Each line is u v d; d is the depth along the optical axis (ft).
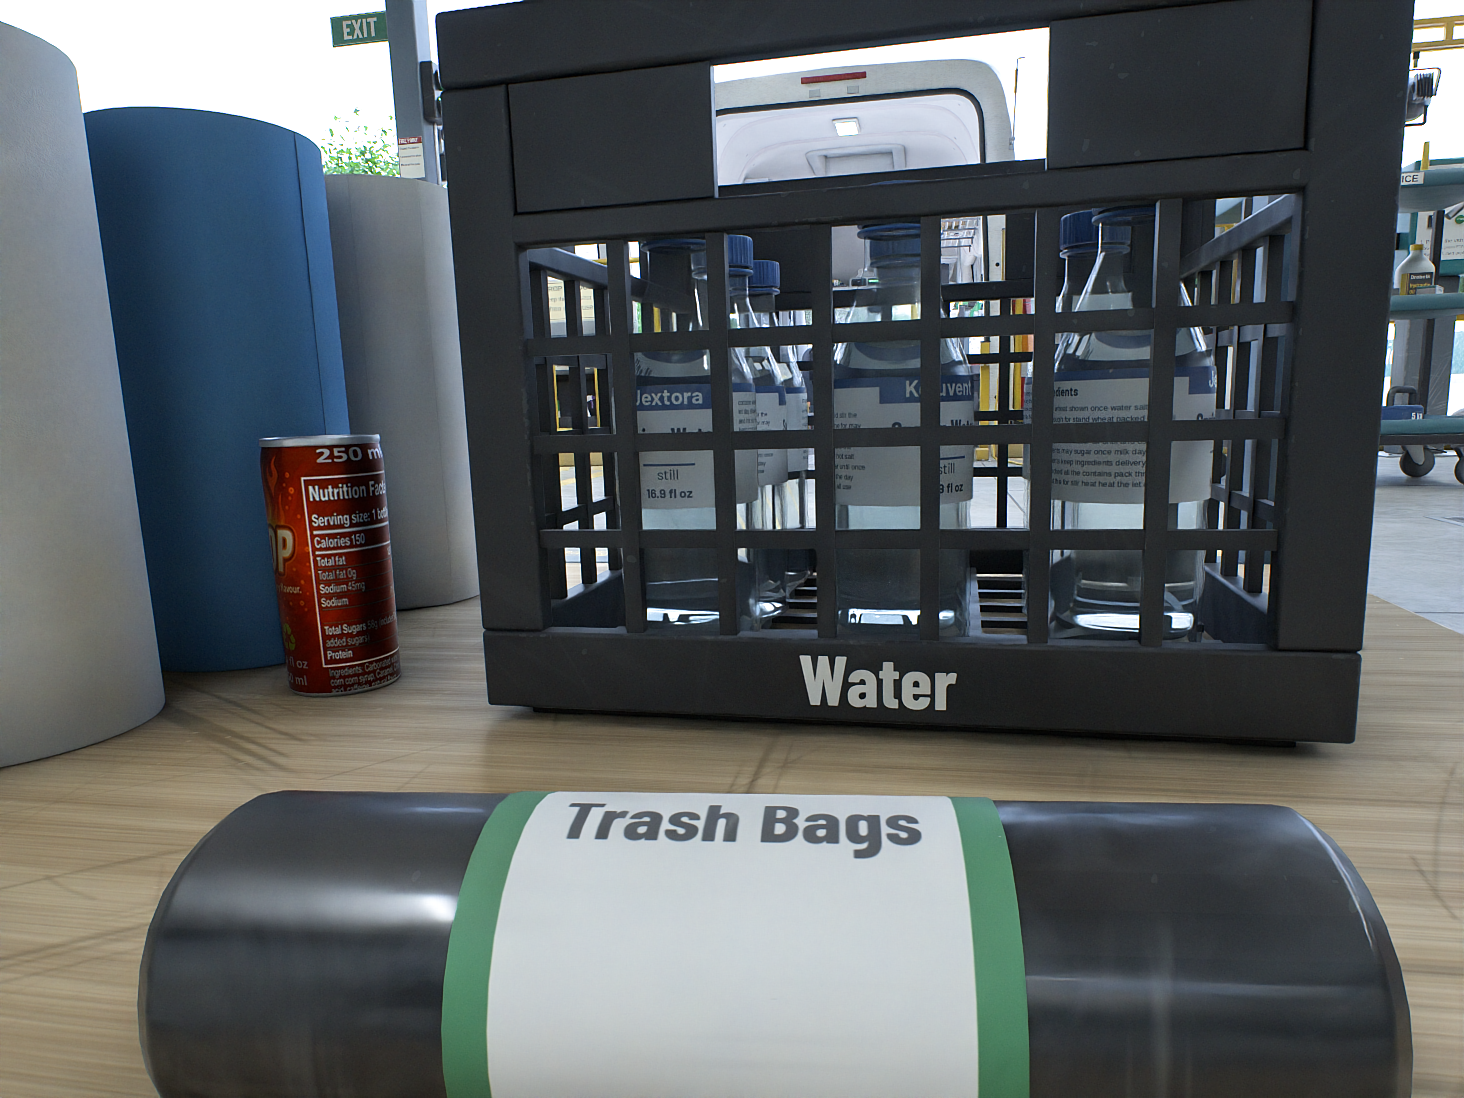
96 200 1.504
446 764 1.164
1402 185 8.743
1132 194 1.025
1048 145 1.040
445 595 2.115
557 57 1.136
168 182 1.487
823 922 0.483
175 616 1.604
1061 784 1.046
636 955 0.484
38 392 1.192
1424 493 8.779
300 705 1.420
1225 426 1.054
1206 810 0.538
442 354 2.069
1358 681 1.058
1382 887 0.811
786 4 1.068
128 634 1.323
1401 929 0.748
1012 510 8.483
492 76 1.159
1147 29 0.999
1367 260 0.986
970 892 0.486
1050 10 1.011
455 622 1.945
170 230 1.498
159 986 0.508
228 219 1.528
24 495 1.185
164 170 1.483
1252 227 1.337
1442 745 1.122
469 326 1.223
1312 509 1.038
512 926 0.497
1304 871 0.484
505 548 1.266
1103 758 1.116
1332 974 0.450
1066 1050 0.455
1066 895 0.484
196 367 1.537
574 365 1.536
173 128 1.477
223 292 1.537
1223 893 0.478
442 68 1.170
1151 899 0.478
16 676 1.195
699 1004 0.473
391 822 0.561
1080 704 1.130
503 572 1.273
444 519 2.093
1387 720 1.211
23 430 1.179
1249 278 1.423
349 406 1.996
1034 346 1.082
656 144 1.134
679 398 1.293
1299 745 1.137
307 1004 0.498
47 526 1.208
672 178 1.137
